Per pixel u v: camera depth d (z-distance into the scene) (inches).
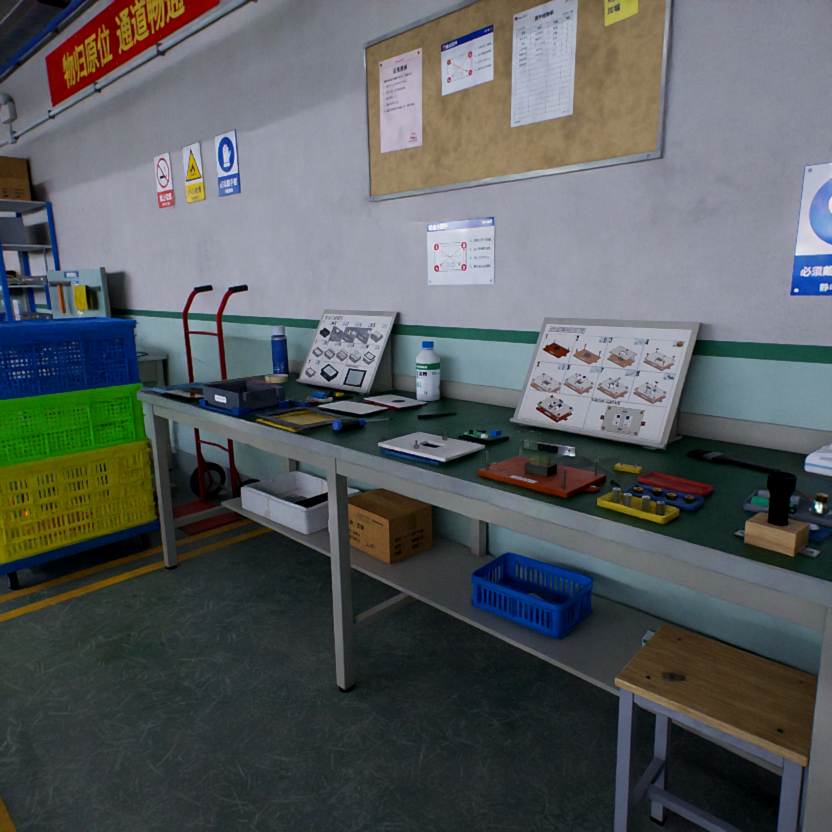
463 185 80.44
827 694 35.96
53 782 60.23
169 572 102.39
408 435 64.41
